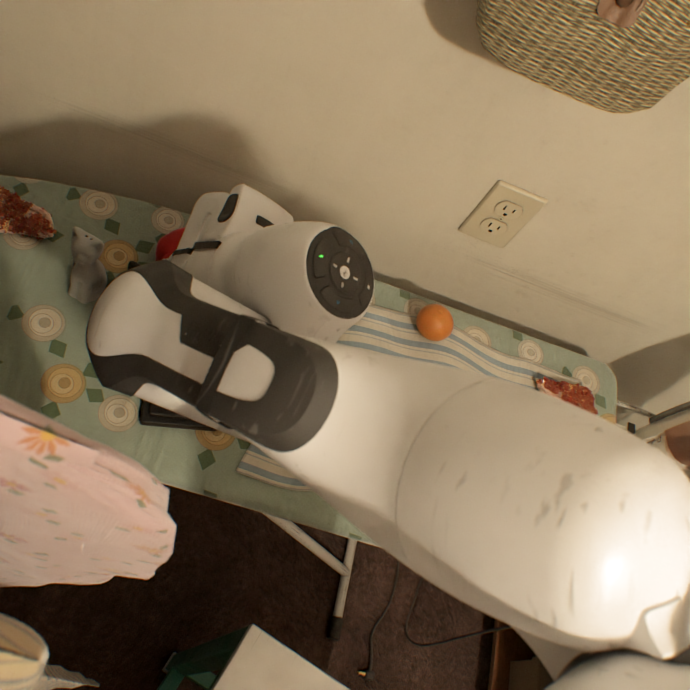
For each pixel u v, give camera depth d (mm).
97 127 977
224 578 1685
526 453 313
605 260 1005
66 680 699
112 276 920
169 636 1600
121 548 409
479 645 1814
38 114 978
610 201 907
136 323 489
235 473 870
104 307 514
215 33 807
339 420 379
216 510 1741
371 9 743
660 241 951
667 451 1030
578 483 294
